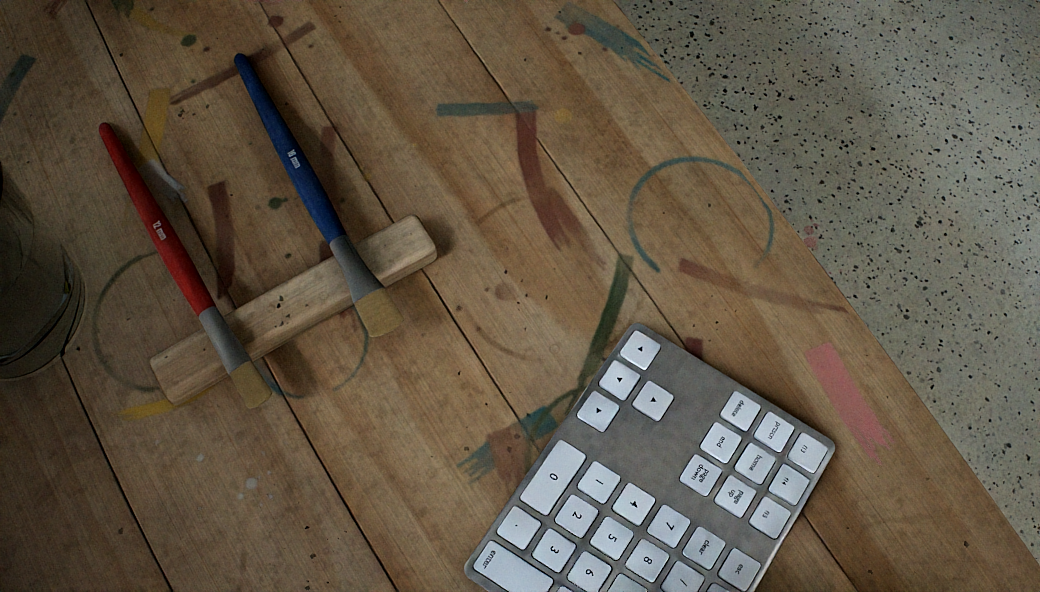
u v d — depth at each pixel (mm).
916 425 509
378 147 510
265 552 434
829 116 1500
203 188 486
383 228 496
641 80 550
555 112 534
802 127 1484
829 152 1477
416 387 472
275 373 462
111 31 508
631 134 537
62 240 464
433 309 486
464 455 465
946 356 1396
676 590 450
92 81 496
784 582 470
